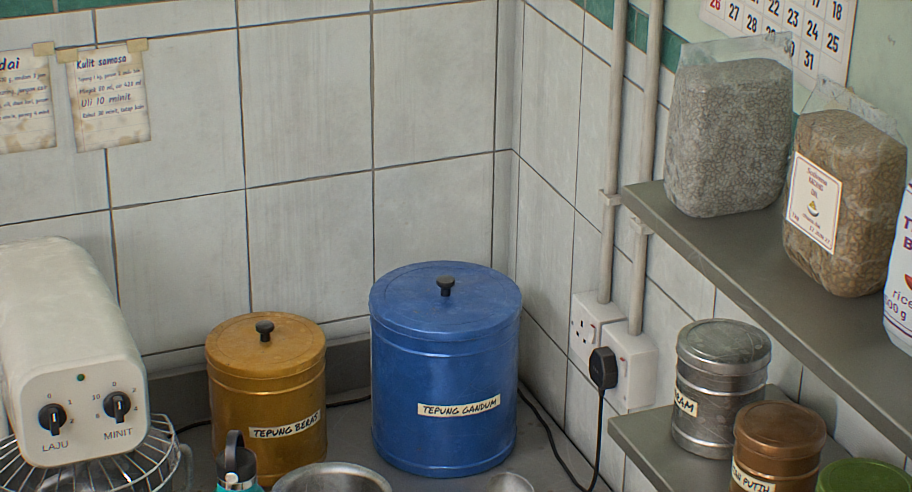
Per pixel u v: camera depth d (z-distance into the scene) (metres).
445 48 2.543
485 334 2.406
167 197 2.475
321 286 2.638
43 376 1.916
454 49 2.549
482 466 2.509
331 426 2.624
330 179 2.564
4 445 2.142
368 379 2.722
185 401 2.610
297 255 2.598
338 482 2.361
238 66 2.430
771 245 1.679
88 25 2.321
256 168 2.509
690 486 1.813
